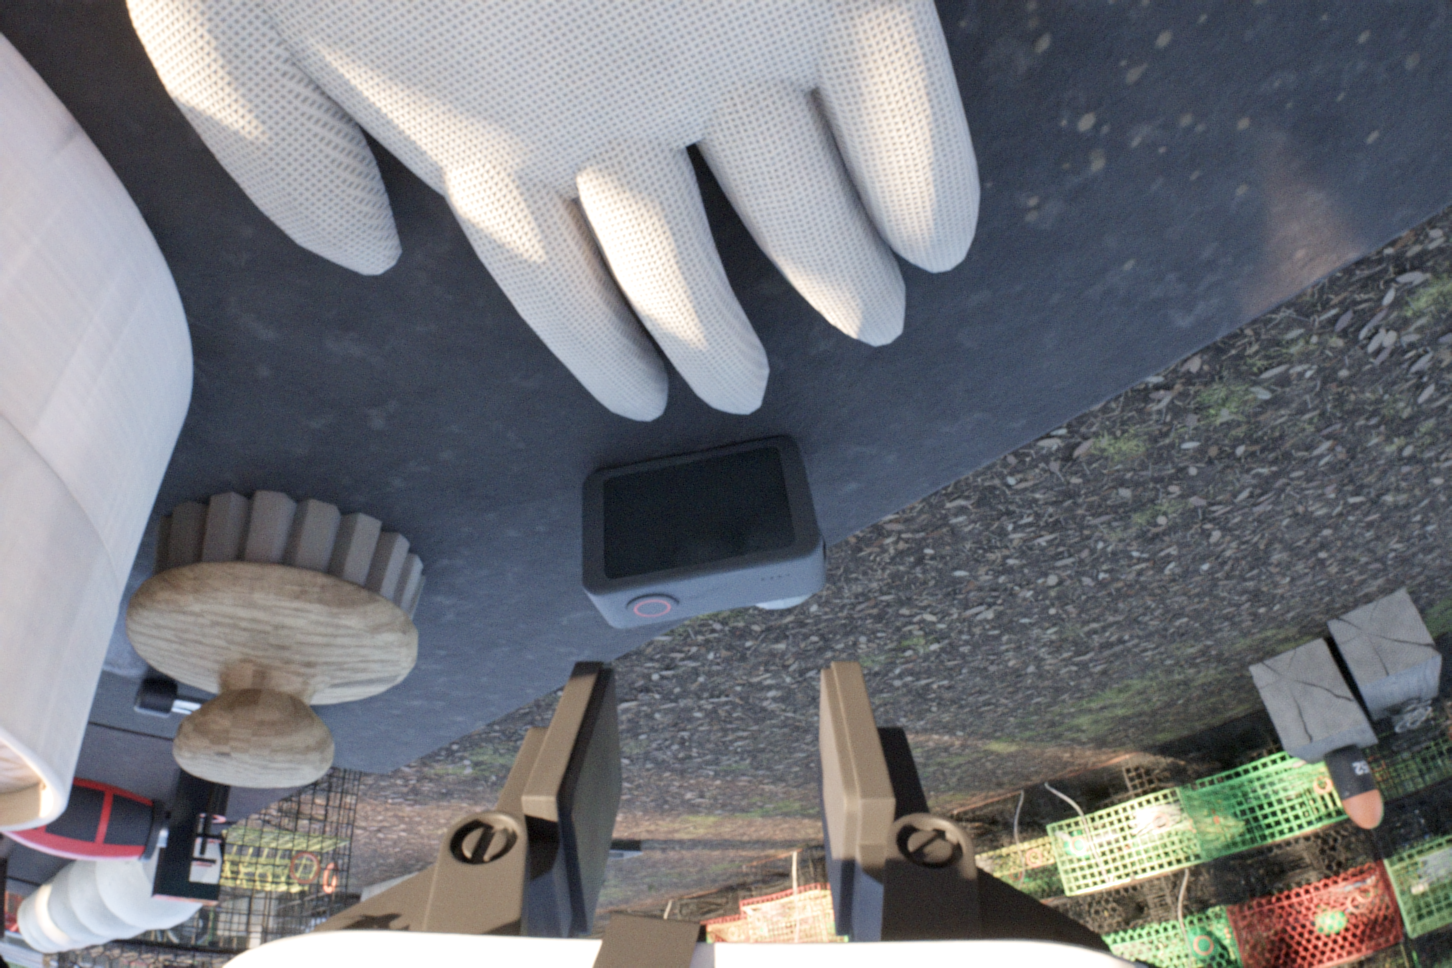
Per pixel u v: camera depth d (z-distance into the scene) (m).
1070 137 0.163
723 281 0.162
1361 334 1.034
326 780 2.041
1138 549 1.530
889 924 0.088
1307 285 0.210
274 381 0.192
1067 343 0.219
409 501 0.242
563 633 0.335
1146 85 0.154
